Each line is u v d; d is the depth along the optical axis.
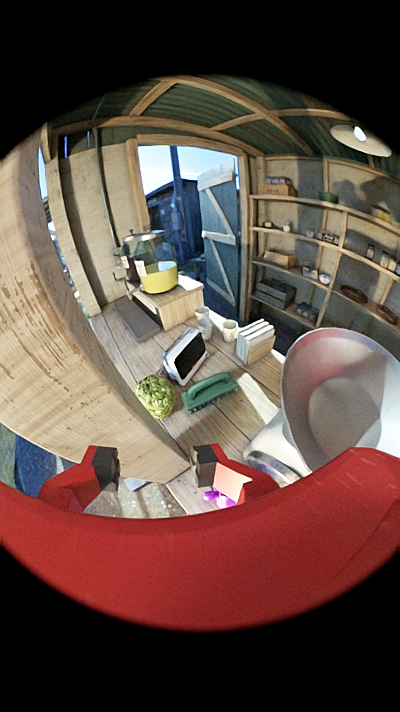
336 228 0.943
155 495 0.938
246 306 2.107
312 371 0.223
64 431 0.090
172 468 0.295
